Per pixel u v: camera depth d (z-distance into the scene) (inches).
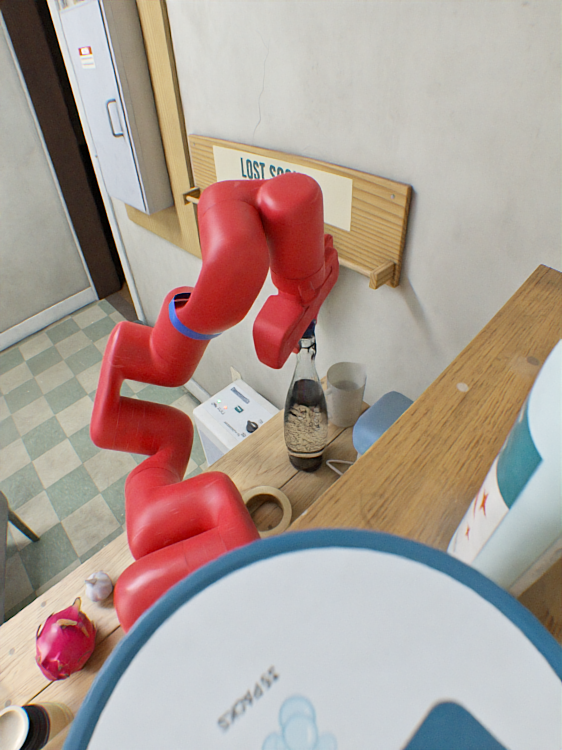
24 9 73.72
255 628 4.29
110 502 71.73
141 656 4.09
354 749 3.41
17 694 21.75
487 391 13.54
